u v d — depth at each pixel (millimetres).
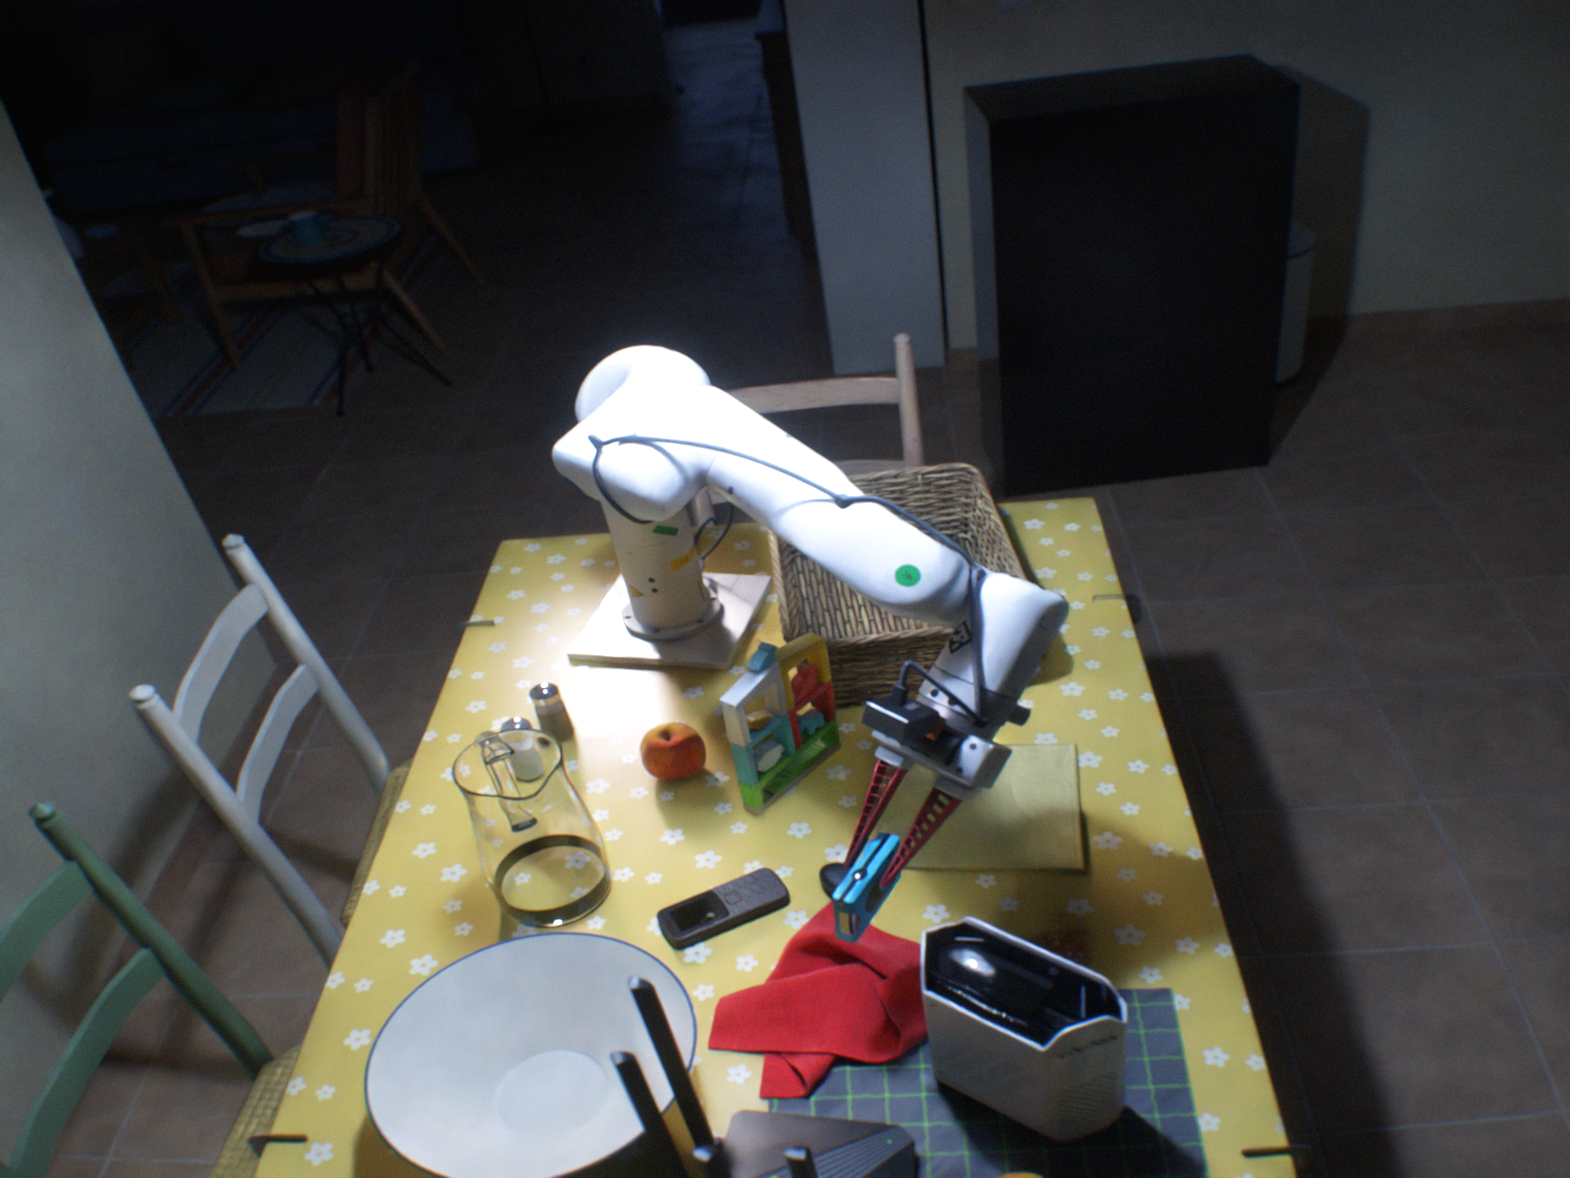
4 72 6861
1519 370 3584
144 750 2447
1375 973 2060
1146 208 2892
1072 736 1536
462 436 3989
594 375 1398
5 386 2154
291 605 3312
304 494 3795
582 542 2020
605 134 6580
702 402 1229
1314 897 2199
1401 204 3600
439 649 3081
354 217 4157
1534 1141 1780
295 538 3590
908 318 3918
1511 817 2288
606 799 1538
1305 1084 1917
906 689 1097
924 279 3839
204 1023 2246
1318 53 3356
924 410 3789
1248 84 2778
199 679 1689
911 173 3645
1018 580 1140
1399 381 3606
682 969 1321
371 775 2087
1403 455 3297
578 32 6682
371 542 3526
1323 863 2256
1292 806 2373
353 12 6467
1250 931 2158
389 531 3564
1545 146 3471
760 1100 1189
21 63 6771
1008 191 2853
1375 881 2211
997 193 2853
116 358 2476
